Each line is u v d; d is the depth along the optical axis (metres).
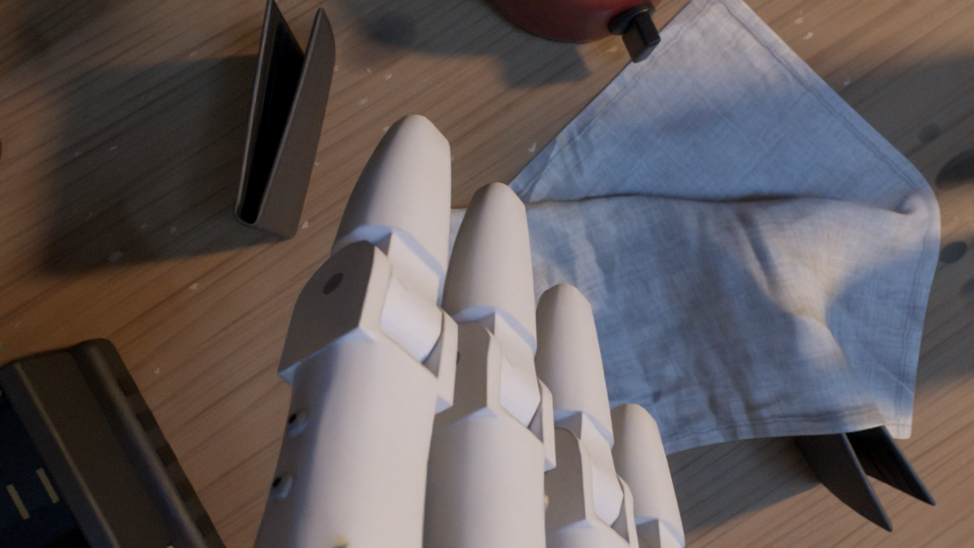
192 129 0.391
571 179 0.397
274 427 0.389
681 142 0.400
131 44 0.391
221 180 0.391
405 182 0.090
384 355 0.068
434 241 0.088
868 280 0.399
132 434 0.358
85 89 0.389
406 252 0.084
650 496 0.111
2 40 0.360
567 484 0.093
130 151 0.390
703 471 0.398
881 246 0.394
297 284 0.391
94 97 0.390
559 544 0.088
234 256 0.390
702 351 0.364
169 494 0.358
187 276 0.389
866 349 0.399
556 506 0.092
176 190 0.390
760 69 0.403
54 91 0.389
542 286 0.390
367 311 0.070
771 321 0.334
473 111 0.397
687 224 0.365
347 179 0.394
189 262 0.389
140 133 0.390
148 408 0.377
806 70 0.404
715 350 0.359
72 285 0.387
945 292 0.405
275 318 0.391
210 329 0.389
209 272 0.390
